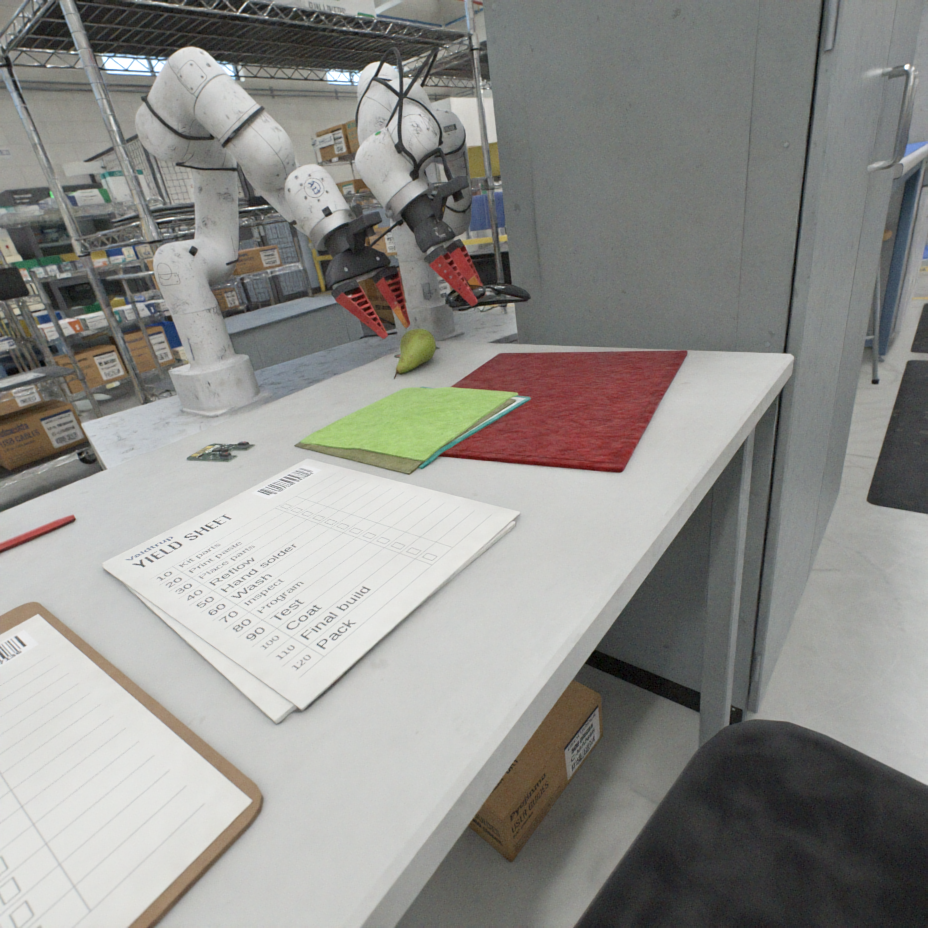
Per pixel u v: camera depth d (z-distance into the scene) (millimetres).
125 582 427
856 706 1069
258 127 782
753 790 494
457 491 490
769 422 784
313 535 449
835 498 1548
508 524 422
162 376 3271
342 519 466
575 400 638
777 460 801
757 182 673
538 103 793
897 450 1877
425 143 756
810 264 678
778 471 807
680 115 692
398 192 785
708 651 875
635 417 567
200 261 929
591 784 1009
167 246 899
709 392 609
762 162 661
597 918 430
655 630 1085
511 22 771
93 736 294
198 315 936
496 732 265
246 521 489
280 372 1199
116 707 310
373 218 797
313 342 1574
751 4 607
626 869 458
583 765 1044
